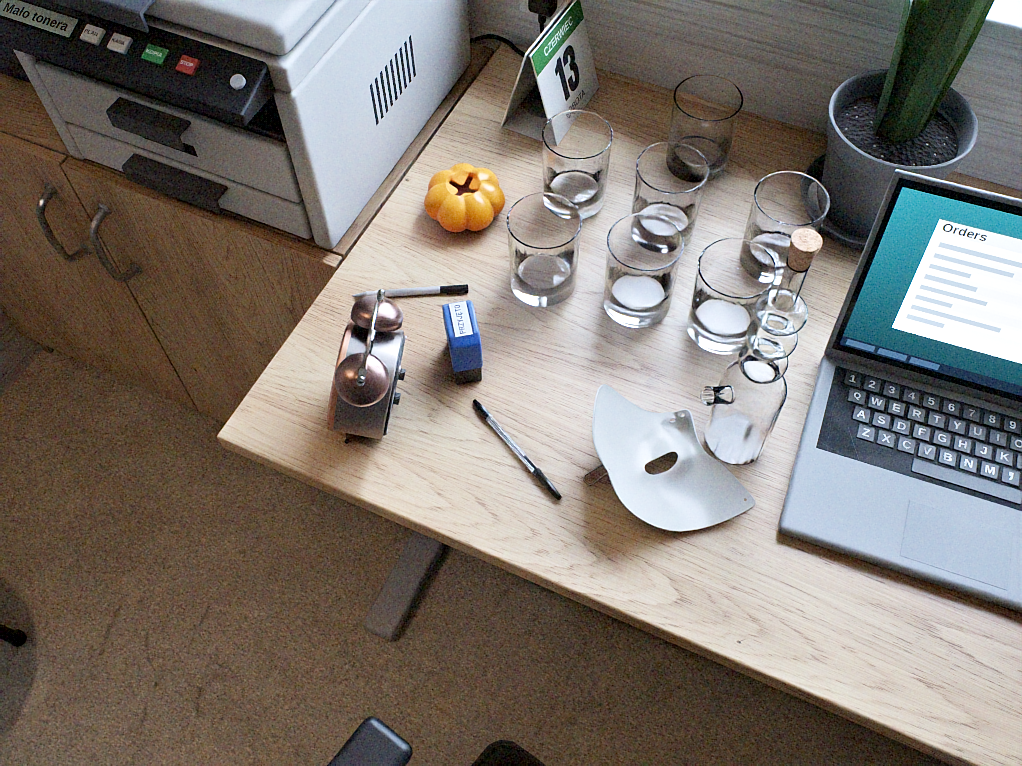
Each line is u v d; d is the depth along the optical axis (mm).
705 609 916
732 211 1191
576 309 1112
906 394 1022
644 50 1288
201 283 1379
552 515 971
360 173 1174
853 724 1570
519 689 1608
